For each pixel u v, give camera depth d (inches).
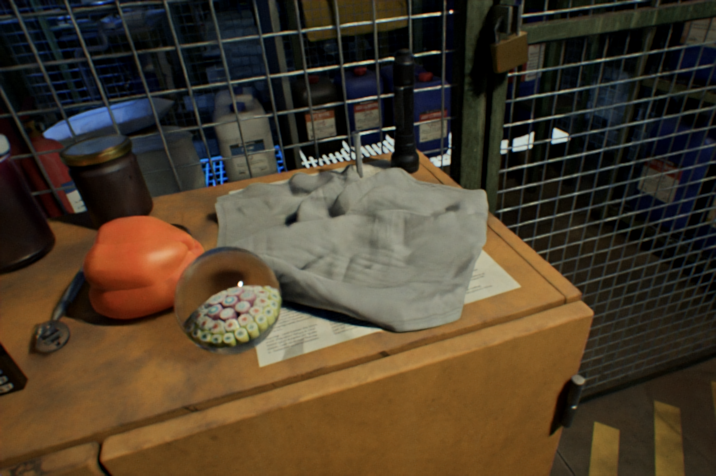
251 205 18.92
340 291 12.64
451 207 17.62
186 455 10.82
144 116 83.45
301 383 11.42
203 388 11.38
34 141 50.58
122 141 18.01
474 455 14.93
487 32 23.85
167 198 21.31
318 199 17.72
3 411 11.29
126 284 12.53
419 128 90.12
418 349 12.08
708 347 50.41
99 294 12.96
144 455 10.40
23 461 10.34
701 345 50.04
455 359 11.97
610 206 76.22
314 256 15.02
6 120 50.95
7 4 102.27
